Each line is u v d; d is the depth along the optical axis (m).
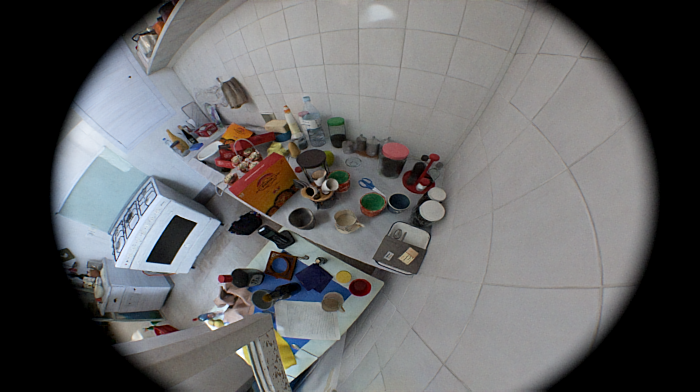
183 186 1.219
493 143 0.270
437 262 0.319
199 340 0.073
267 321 0.216
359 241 0.493
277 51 0.373
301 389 0.315
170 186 1.057
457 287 0.192
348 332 0.588
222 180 0.673
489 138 0.294
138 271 0.598
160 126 0.708
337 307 0.439
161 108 0.620
